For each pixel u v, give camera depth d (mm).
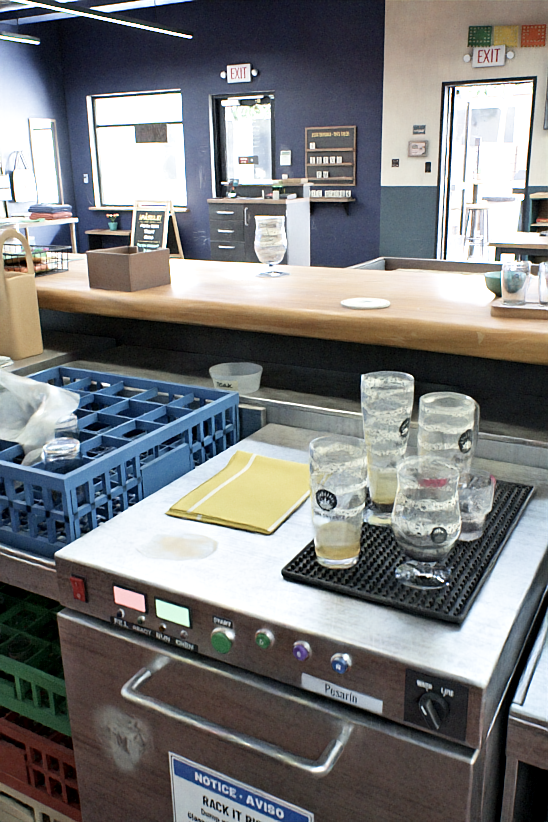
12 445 1345
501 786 970
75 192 11143
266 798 966
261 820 982
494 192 12683
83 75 10494
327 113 8950
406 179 8712
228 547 1064
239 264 2263
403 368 1697
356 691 862
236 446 1439
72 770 1461
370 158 8849
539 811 1089
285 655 899
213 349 1939
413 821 859
